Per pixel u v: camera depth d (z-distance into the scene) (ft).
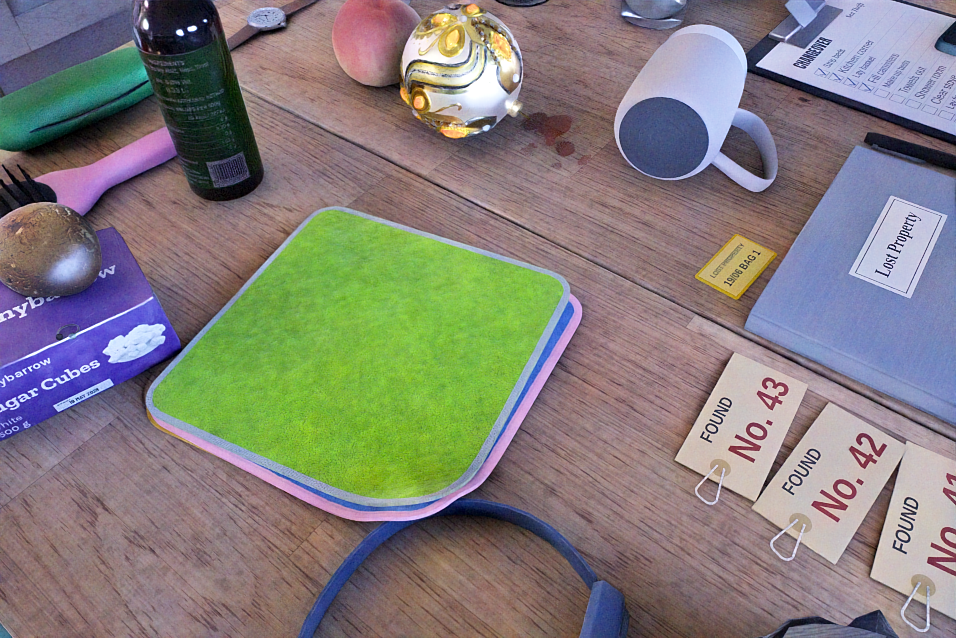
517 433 1.426
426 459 1.364
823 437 1.404
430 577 1.244
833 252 1.658
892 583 1.218
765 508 1.309
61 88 2.011
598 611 1.059
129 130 2.103
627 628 1.185
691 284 1.678
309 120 2.132
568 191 1.900
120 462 1.398
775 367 1.520
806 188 1.899
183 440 1.422
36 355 1.355
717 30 1.921
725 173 1.860
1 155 2.035
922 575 1.227
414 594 1.226
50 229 1.366
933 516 1.296
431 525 1.305
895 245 1.669
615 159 1.987
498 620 1.196
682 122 1.753
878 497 1.327
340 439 1.398
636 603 1.210
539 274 1.676
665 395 1.479
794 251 1.661
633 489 1.345
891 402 1.461
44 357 1.367
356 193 1.905
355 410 1.439
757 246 1.751
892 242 1.676
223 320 1.598
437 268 1.691
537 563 1.257
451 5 1.880
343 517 1.293
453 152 2.014
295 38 2.434
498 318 1.588
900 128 2.068
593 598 1.079
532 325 1.575
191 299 1.670
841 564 1.248
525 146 2.029
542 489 1.347
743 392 1.475
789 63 2.278
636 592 1.222
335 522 1.312
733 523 1.299
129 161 1.923
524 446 1.407
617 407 1.462
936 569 1.233
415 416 1.428
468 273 1.680
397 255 1.720
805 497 1.321
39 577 1.254
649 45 2.383
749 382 1.491
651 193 1.891
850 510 1.302
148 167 1.961
